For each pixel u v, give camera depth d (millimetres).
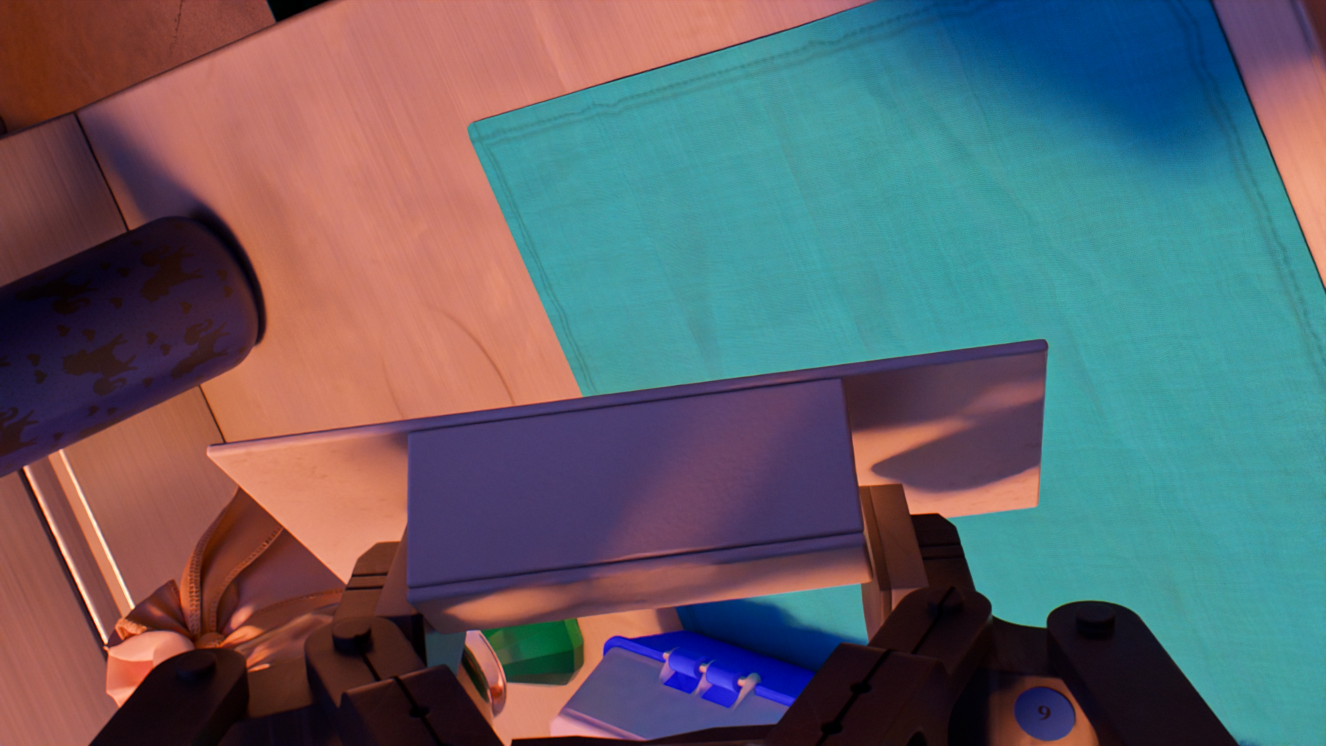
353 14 559
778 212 452
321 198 613
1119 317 389
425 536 243
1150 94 363
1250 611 392
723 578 243
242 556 656
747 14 437
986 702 232
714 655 519
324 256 626
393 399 627
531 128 514
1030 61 381
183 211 690
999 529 438
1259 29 342
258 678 236
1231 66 348
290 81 600
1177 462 391
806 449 244
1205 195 362
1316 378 359
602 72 484
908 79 407
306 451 255
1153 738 205
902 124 413
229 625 638
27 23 2748
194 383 659
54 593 729
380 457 259
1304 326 357
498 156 530
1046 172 388
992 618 244
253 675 237
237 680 226
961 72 395
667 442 247
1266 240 356
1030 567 435
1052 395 410
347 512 277
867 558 242
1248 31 344
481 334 572
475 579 240
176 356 642
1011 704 231
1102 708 212
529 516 243
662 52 464
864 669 213
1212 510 389
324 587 651
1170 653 413
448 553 241
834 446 244
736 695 536
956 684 223
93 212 722
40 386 608
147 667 647
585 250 516
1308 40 336
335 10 565
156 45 2481
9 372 603
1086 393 403
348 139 587
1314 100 339
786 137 441
